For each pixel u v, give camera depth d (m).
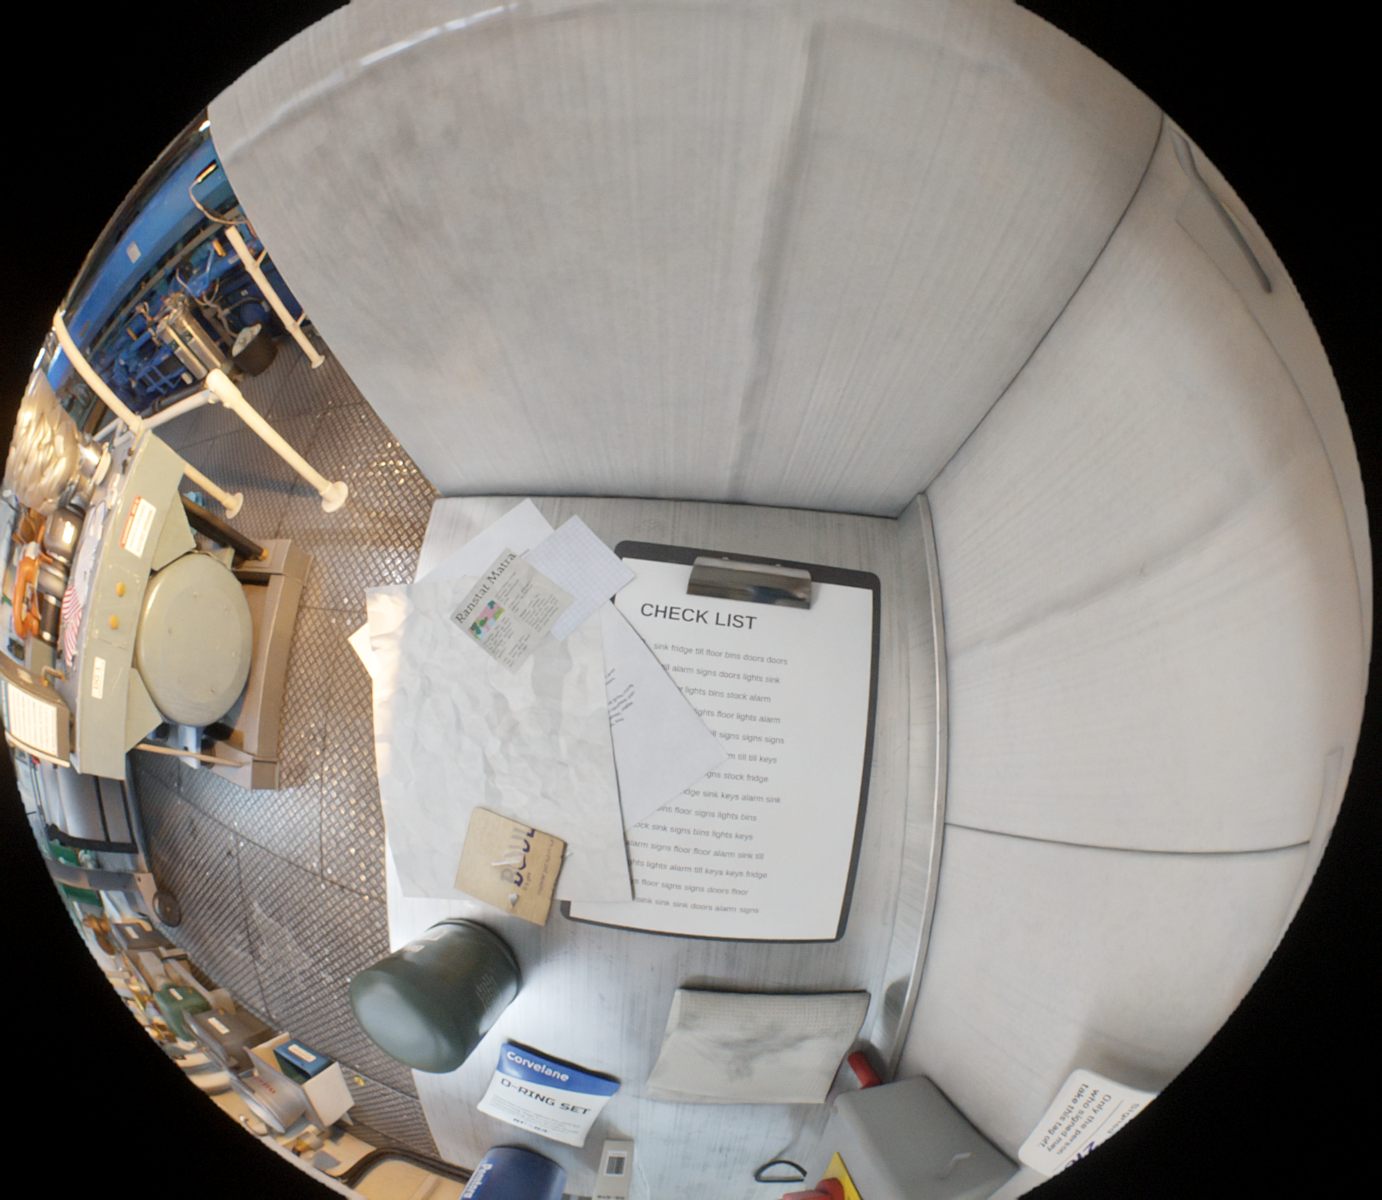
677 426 0.333
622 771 0.352
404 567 1.346
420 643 0.383
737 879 0.328
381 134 0.099
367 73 0.060
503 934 0.311
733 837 0.338
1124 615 0.155
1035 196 0.111
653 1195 0.190
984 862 0.236
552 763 0.356
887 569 0.409
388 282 0.191
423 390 0.288
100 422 1.934
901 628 0.393
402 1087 0.770
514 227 0.171
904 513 0.405
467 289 0.207
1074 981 0.116
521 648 0.383
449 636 0.386
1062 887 0.158
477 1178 0.142
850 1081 0.258
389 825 0.334
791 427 0.324
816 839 0.337
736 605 0.393
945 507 0.348
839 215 0.159
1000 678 0.261
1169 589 0.125
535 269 0.199
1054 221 0.119
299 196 0.113
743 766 0.355
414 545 1.368
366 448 1.489
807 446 0.344
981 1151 0.071
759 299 0.218
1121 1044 0.057
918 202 0.141
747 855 0.334
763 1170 0.206
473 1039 0.189
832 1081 0.255
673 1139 0.234
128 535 0.533
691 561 0.405
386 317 0.216
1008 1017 0.148
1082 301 0.153
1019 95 0.062
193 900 0.893
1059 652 0.205
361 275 0.180
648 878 0.328
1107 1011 0.082
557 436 0.349
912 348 0.233
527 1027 0.281
